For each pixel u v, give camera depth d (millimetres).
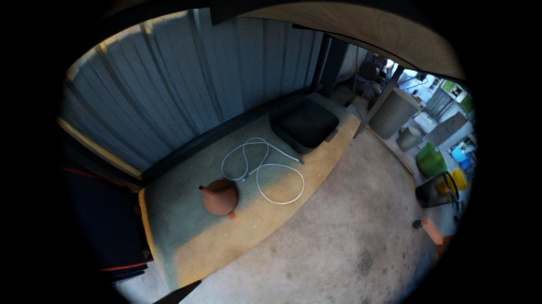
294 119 742
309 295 240
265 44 539
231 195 408
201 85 480
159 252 228
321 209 551
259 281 308
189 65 375
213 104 625
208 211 387
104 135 218
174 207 373
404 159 732
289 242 445
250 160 550
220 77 521
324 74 1153
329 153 580
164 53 267
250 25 398
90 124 147
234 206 400
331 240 429
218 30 339
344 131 695
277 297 247
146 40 189
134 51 178
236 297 239
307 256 389
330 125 691
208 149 583
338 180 660
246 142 612
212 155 560
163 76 333
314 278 303
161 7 110
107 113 201
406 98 531
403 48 89
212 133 681
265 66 660
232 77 567
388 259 257
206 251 281
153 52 242
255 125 703
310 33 636
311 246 422
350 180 653
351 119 790
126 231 215
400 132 957
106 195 209
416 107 478
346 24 131
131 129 324
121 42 122
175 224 326
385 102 764
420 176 576
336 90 1563
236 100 699
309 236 459
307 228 488
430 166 483
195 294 210
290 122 722
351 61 1562
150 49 222
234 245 311
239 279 309
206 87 507
